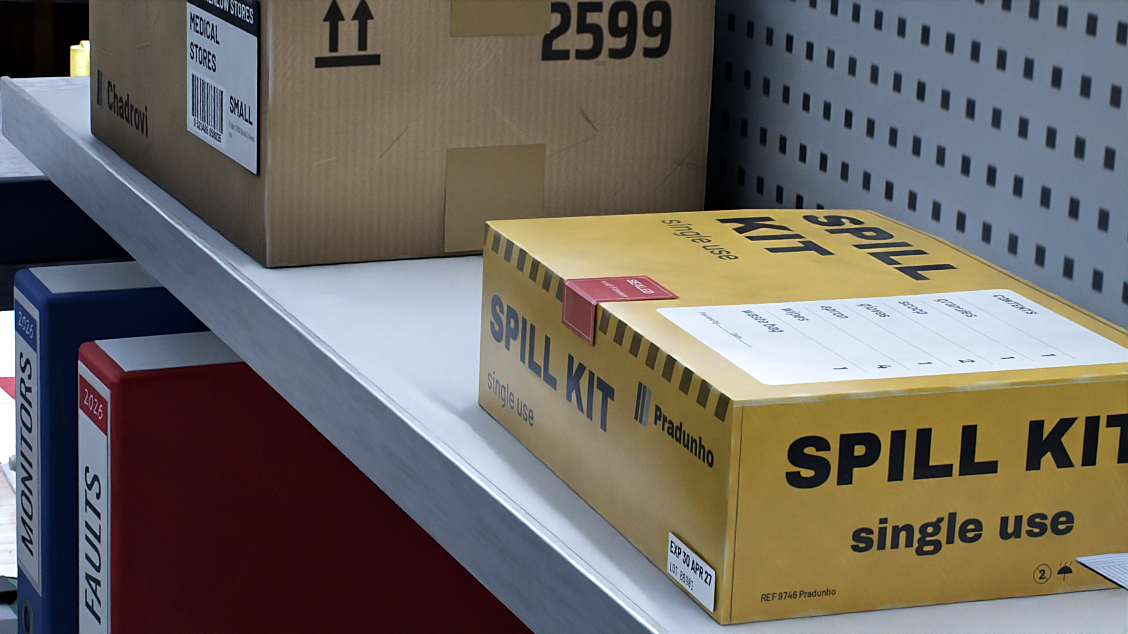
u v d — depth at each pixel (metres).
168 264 1.267
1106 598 0.858
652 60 1.259
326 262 1.222
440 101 1.222
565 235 0.994
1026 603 0.851
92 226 1.659
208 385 1.366
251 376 1.375
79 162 1.416
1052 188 1.067
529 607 0.882
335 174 1.211
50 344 1.488
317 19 1.190
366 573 1.430
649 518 0.871
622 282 0.930
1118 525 0.860
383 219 1.226
